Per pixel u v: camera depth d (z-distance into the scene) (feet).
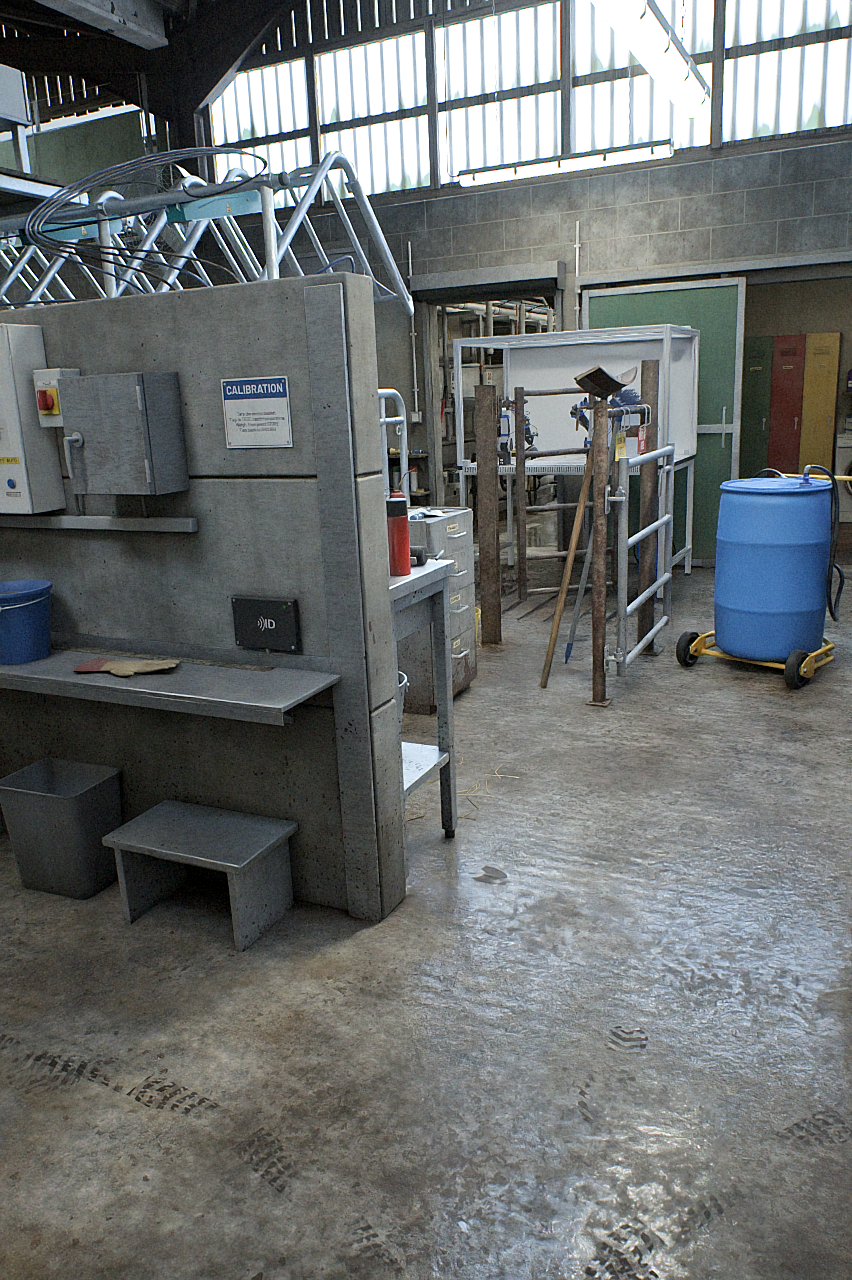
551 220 23.309
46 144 29.140
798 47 20.609
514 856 9.427
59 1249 5.212
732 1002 7.057
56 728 9.620
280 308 7.278
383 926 8.283
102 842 8.323
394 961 7.762
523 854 9.460
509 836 9.856
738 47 21.007
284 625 7.921
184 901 8.844
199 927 8.392
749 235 21.480
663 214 22.159
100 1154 5.872
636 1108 6.061
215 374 7.692
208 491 8.020
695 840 9.589
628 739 12.410
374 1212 5.370
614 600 20.492
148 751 9.121
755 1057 6.470
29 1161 5.838
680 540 23.734
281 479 7.683
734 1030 6.750
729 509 14.517
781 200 21.023
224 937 8.218
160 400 7.685
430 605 9.213
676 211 22.020
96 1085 6.478
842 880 8.698
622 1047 6.630
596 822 10.085
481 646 17.214
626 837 9.719
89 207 13.199
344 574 7.582
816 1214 5.224
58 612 9.184
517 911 8.428
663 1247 5.068
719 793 10.659
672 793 10.715
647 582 16.064
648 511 15.745
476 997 7.253
